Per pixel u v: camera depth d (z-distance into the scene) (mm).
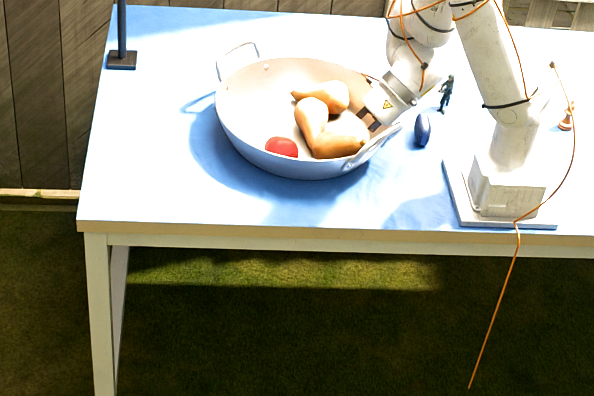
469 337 2470
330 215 1674
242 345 2377
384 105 1689
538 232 1693
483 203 1679
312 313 2483
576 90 2071
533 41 2217
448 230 1674
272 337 2407
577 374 2406
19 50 2367
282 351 2375
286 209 1674
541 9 2420
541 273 2682
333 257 2651
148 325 2396
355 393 2296
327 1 2348
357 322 2474
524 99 1484
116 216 1618
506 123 1517
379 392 2305
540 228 1699
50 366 2265
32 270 2500
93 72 2428
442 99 1936
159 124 1827
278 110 1895
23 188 2659
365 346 2413
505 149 1653
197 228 1633
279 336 2411
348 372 2343
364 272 2617
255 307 2479
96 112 1838
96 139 1773
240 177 1729
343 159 1678
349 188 1735
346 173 1768
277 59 1911
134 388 2242
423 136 1829
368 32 2169
